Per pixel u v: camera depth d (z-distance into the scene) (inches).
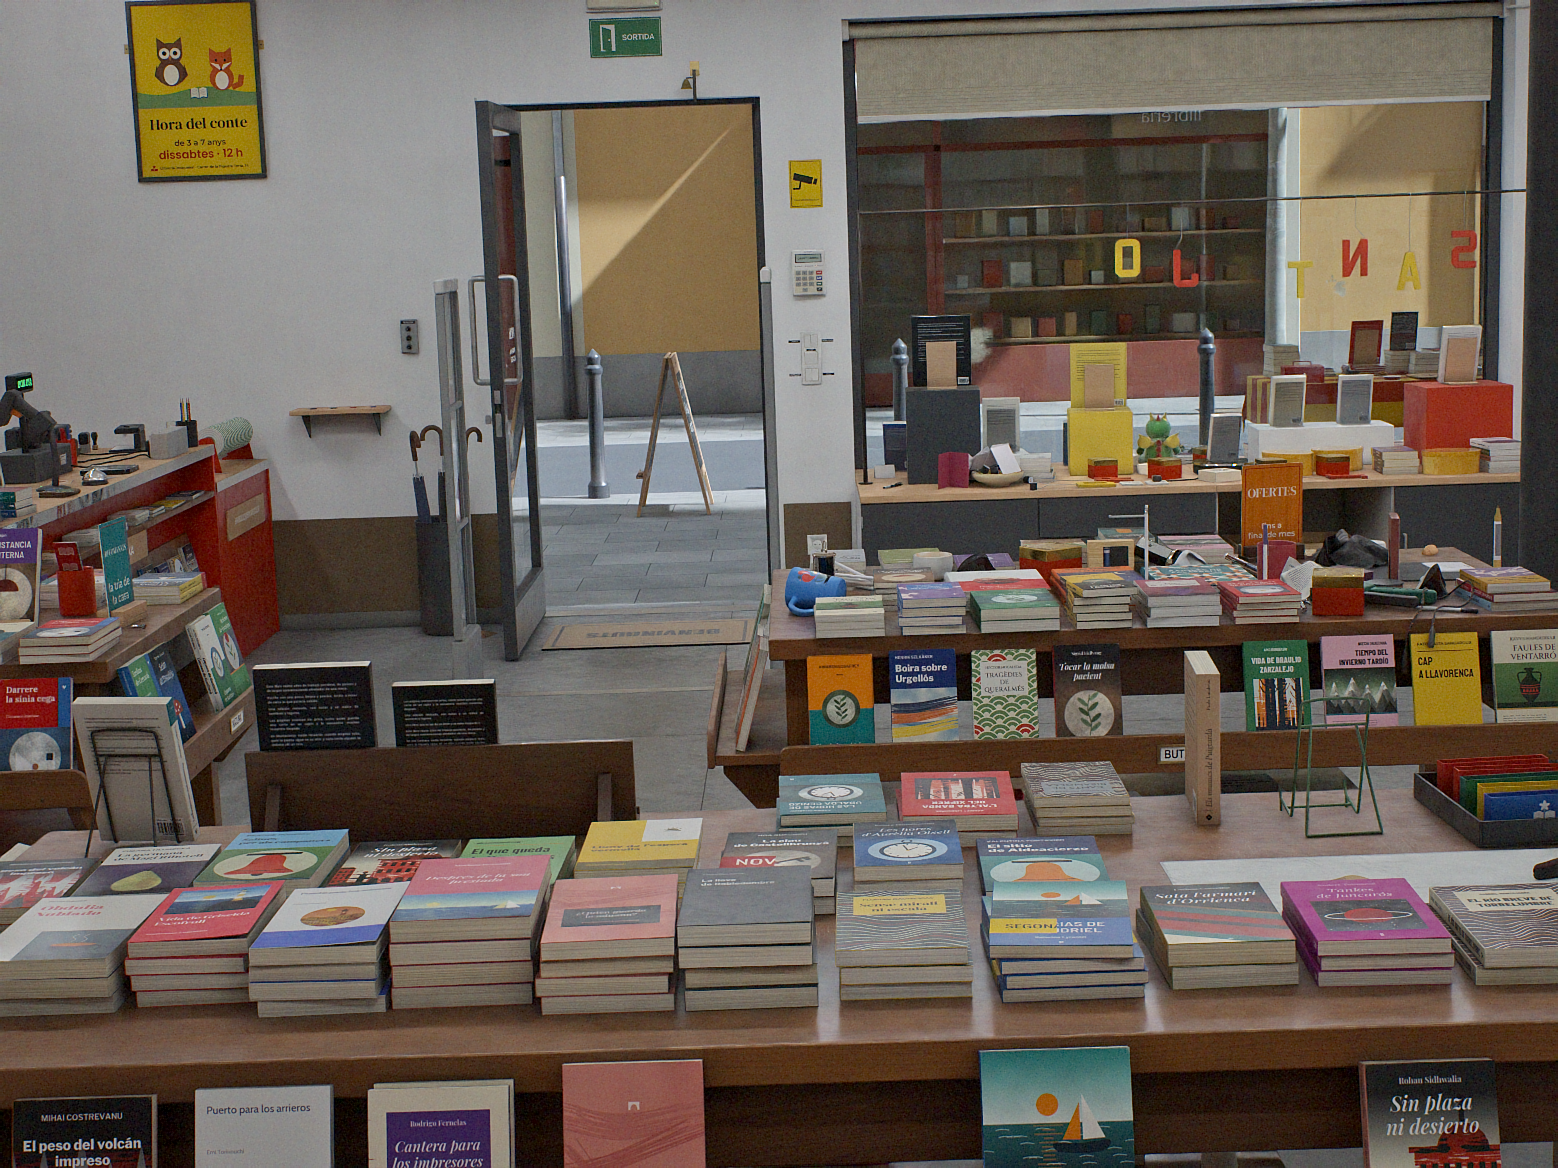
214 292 382.41
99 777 121.69
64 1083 90.73
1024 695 175.80
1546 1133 92.37
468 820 121.47
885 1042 90.43
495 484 387.28
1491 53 380.60
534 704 323.63
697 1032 91.98
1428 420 368.25
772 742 183.11
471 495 387.59
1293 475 206.80
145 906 103.17
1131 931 95.25
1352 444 373.89
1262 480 206.27
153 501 335.43
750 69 376.50
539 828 121.58
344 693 120.15
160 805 121.92
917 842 110.71
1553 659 176.02
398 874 109.10
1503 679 175.89
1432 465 357.85
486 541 388.32
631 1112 89.54
